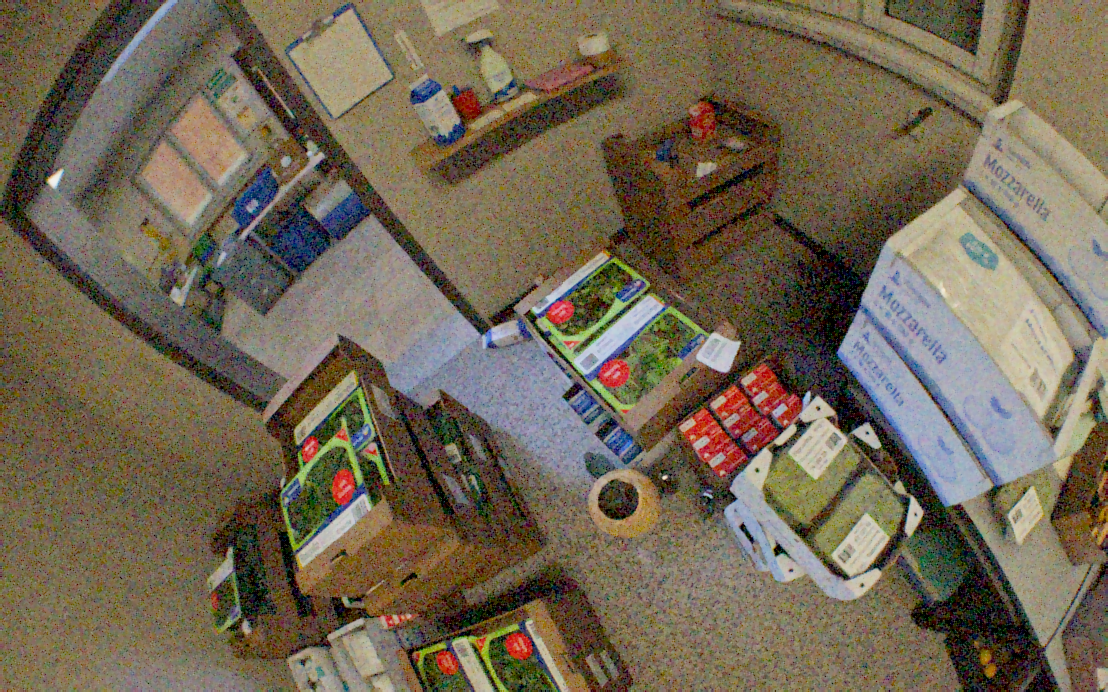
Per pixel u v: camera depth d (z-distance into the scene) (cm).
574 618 104.9
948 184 78.7
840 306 145.8
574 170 146.2
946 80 53.4
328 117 76.8
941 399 44.0
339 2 49.6
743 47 108.6
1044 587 34.8
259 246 232.5
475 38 80.2
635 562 128.8
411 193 115.2
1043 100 30.2
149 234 210.9
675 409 110.7
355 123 84.3
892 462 64.1
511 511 126.7
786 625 107.3
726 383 149.1
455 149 95.1
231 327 295.1
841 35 70.7
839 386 79.2
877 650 93.0
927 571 84.9
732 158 140.4
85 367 44.1
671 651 112.3
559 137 130.6
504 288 173.5
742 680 102.0
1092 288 24.0
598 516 114.8
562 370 144.8
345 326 220.4
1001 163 31.2
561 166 141.5
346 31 58.3
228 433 122.1
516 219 149.6
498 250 156.2
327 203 247.2
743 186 142.3
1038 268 34.1
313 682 94.8
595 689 83.6
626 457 123.8
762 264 168.3
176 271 282.7
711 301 165.7
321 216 249.3
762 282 164.3
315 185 374.8
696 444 107.1
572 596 115.1
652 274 178.5
